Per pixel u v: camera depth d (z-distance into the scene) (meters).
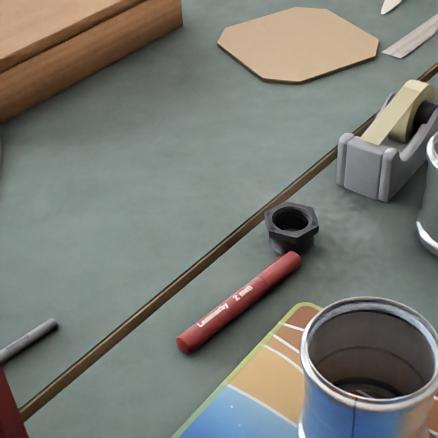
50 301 0.642
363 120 0.838
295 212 0.687
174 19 1.028
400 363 0.515
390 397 0.543
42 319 0.627
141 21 0.980
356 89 0.890
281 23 1.025
